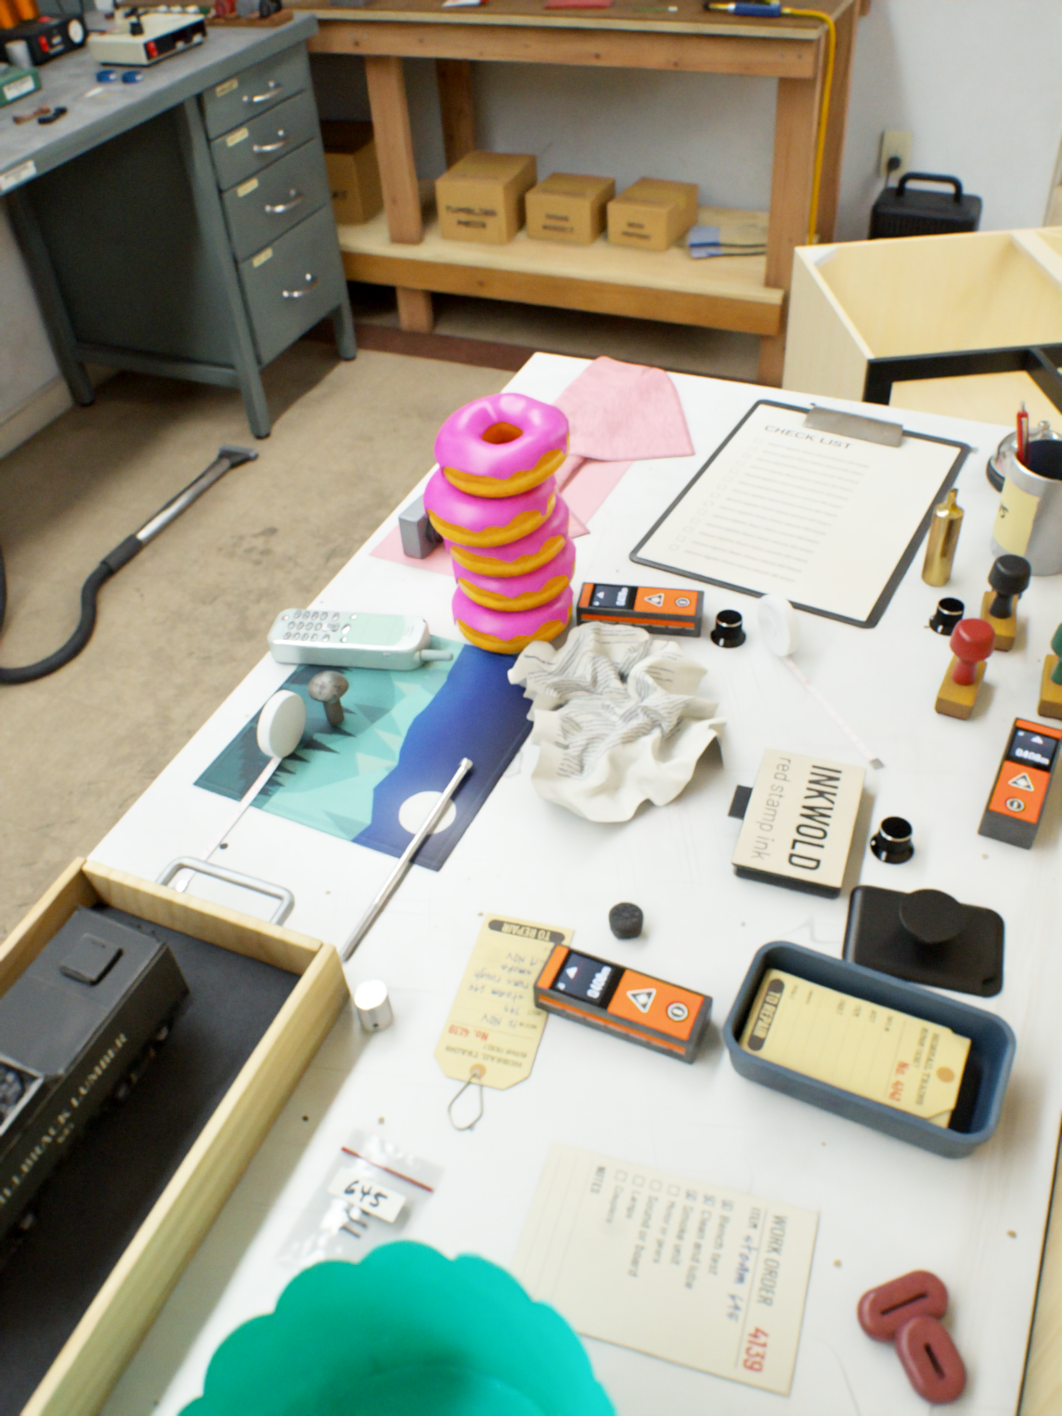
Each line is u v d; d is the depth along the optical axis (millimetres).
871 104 3016
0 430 3053
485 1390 565
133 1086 678
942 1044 661
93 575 2598
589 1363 467
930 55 2882
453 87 3283
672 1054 689
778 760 839
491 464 833
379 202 3456
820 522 1068
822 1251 605
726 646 955
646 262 3068
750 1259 603
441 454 861
